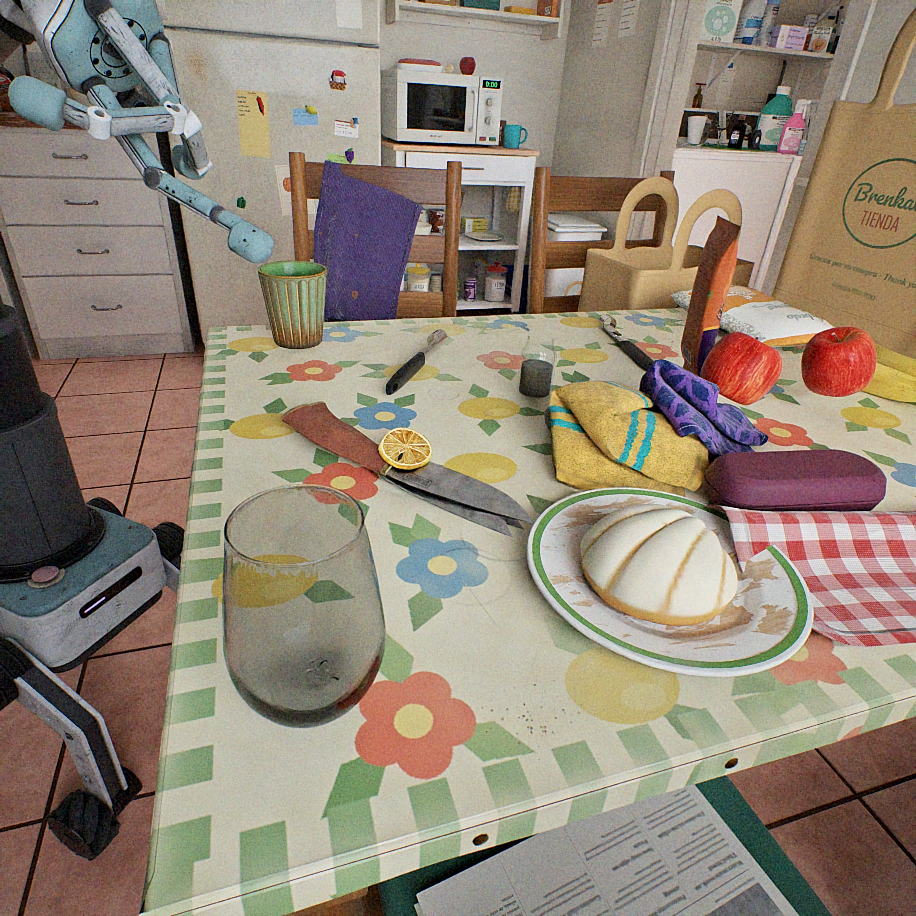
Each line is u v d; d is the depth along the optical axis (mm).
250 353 788
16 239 2308
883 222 880
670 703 360
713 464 539
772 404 746
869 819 1073
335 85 2207
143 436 2069
